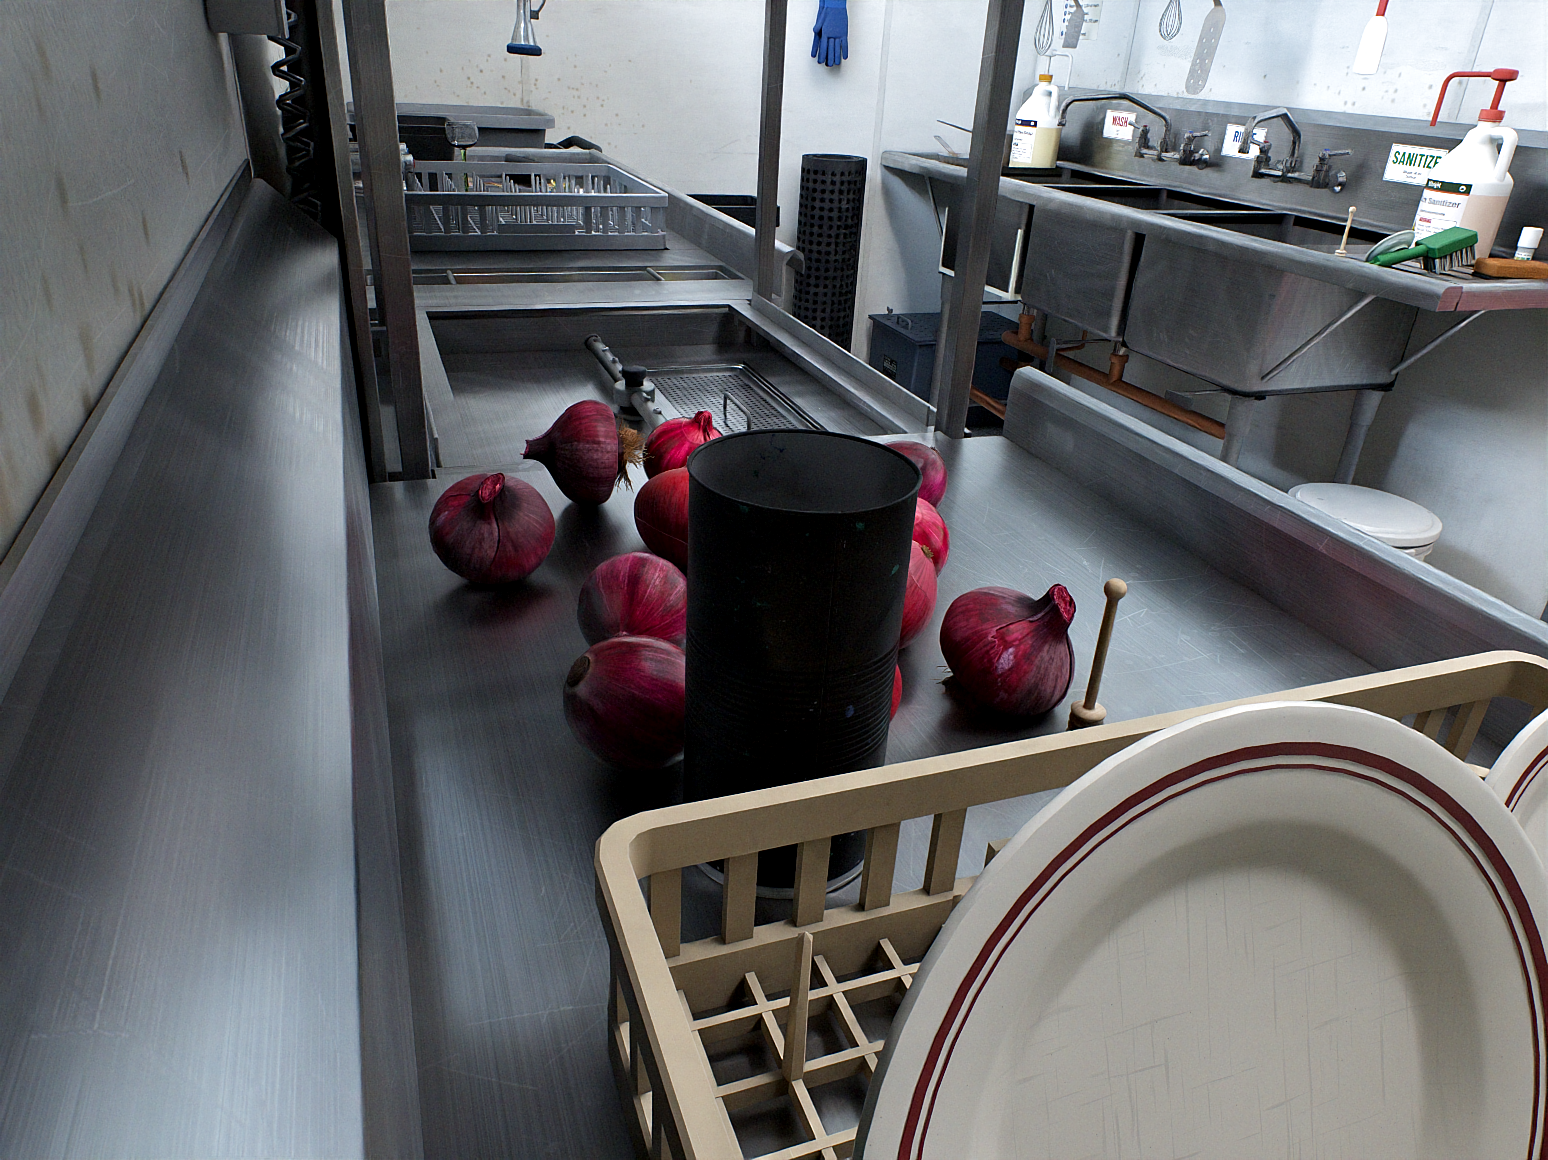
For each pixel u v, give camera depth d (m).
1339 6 2.662
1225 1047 0.276
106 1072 0.142
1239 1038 0.278
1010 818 0.567
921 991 0.227
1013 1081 0.253
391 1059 0.250
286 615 0.280
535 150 2.874
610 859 0.377
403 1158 0.251
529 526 0.757
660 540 0.783
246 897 0.187
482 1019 0.433
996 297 4.206
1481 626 0.661
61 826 0.169
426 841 0.526
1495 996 0.297
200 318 0.427
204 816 0.195
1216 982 0.274
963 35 3.700
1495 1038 0.298
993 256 3.250
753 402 1.469
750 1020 0.424
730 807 0.407
